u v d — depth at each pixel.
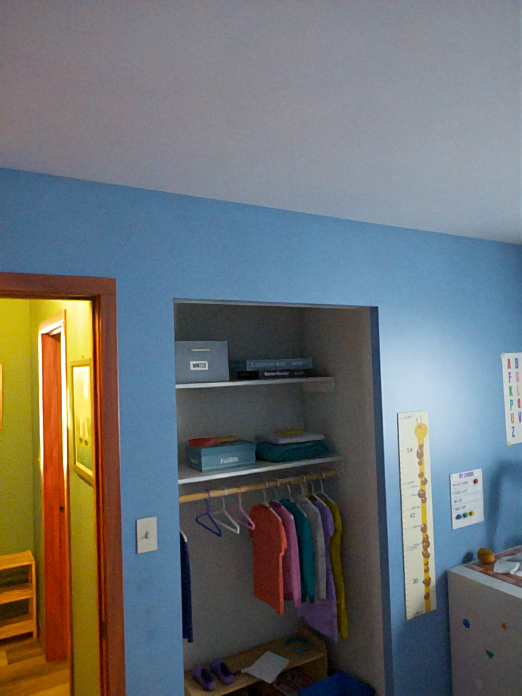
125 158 1.589
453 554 2.572
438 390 2.574
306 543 2.515
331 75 1.169
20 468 3.761
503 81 1.218
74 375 2.354
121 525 1.742
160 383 1.850
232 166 1.681
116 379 1.757
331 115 1.358
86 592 2.237
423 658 2.435
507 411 2.842
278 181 1.831
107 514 1.721
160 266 1.871
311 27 1.000
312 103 1.292
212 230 1.984
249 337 2.921
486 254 2.817
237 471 2.442
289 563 2.475
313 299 2.211
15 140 1.441
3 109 1.270
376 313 2.408
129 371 1.796
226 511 2.613
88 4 0.917
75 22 0.963
